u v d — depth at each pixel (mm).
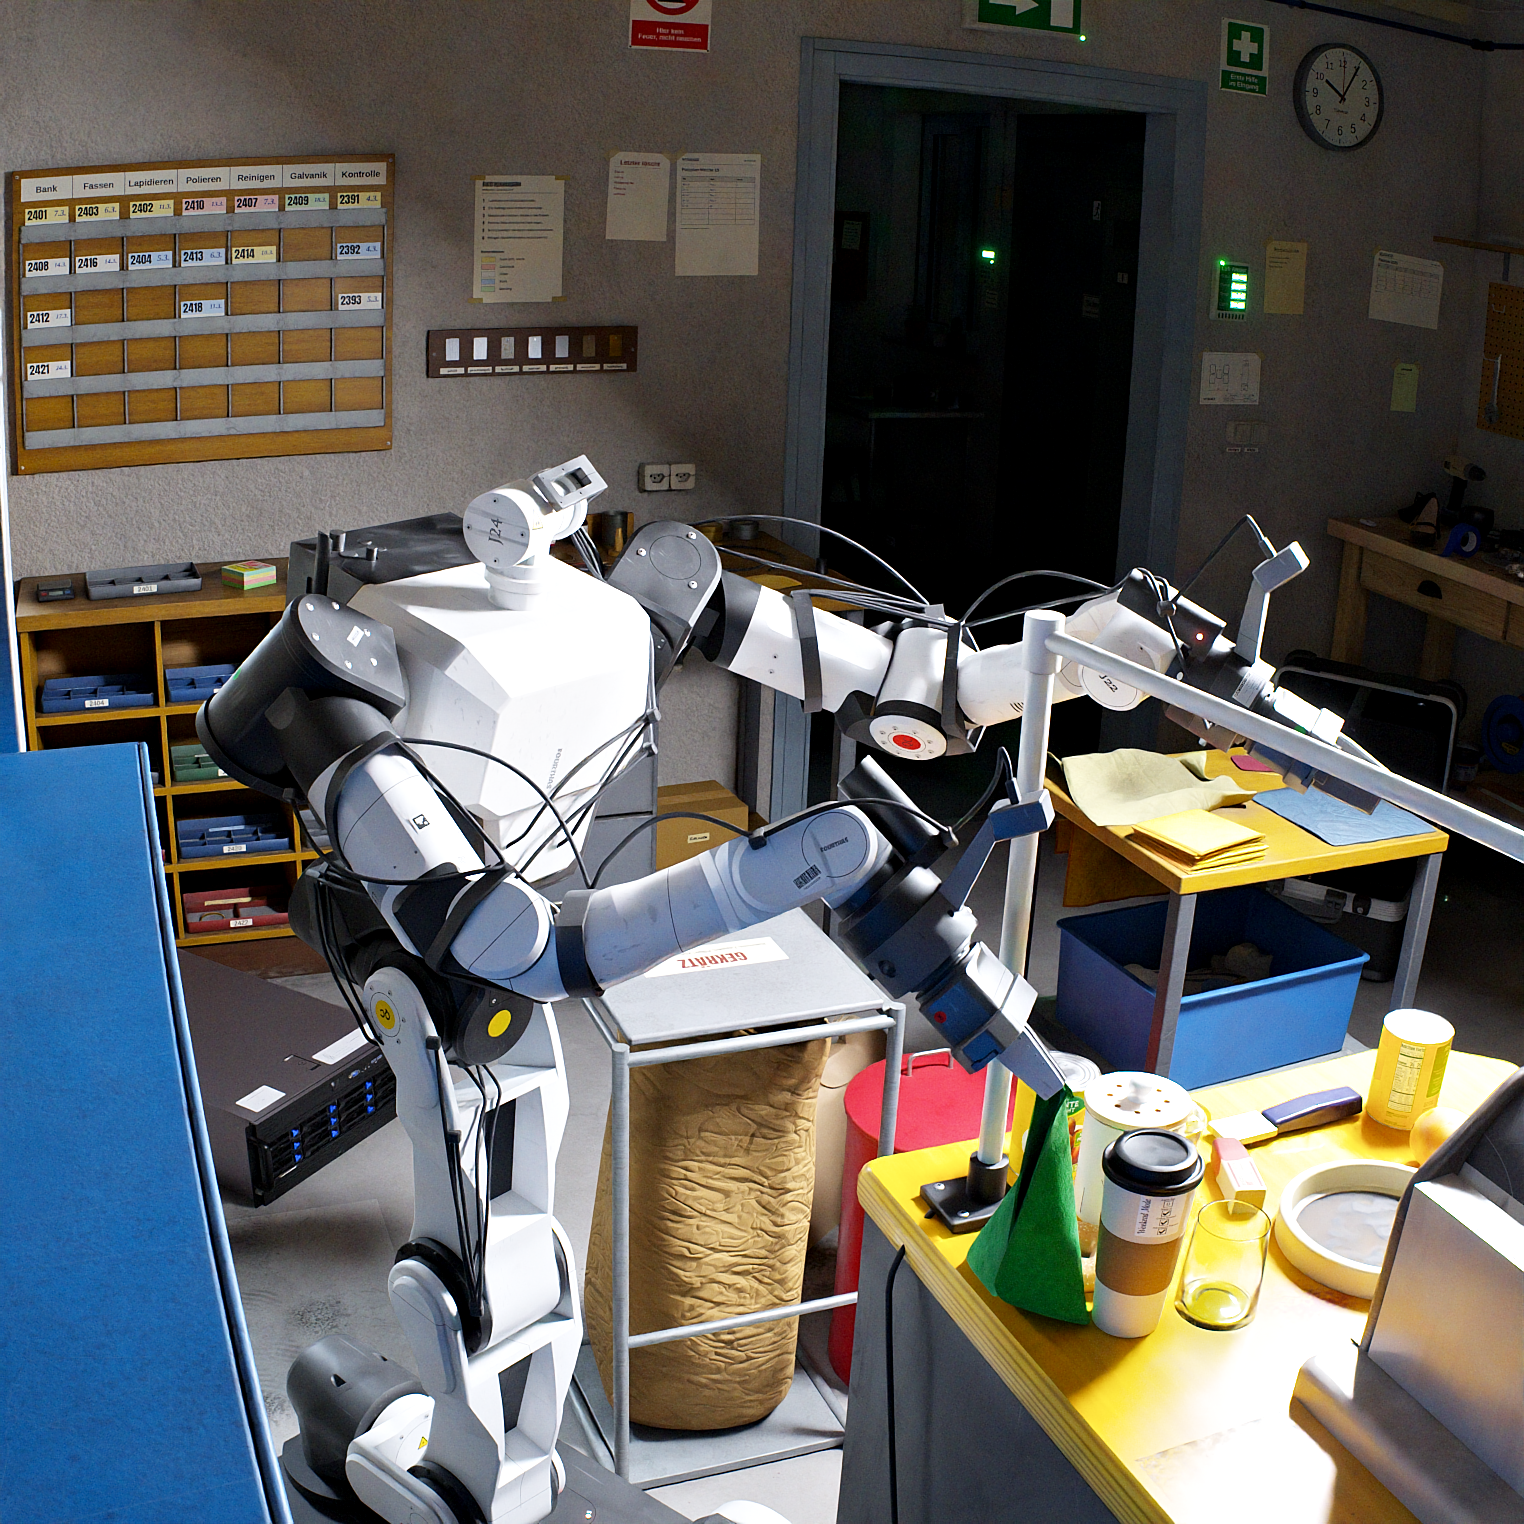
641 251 3958
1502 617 4331
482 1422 1777
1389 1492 1143
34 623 3362
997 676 1640
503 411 3965
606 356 3996
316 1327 2667
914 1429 1529
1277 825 2474
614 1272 2182
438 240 3777
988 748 5597
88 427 3584
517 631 1475
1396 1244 1221
